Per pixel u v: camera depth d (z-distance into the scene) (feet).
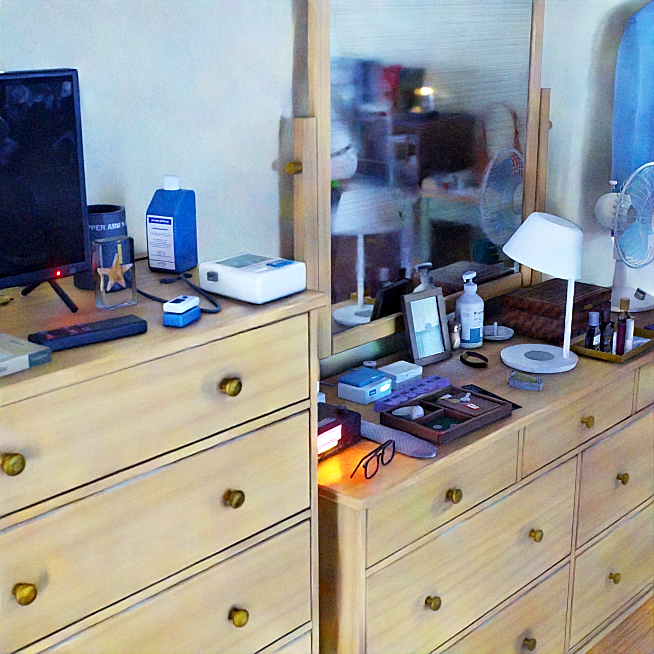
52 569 5.057
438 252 9.212
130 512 5.346
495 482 7.759
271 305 5.821
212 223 7.583
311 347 6.109
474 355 8.977
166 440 5.430
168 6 6.949
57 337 5.085
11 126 5.422
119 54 6.744
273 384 5.933
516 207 9.974
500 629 8.233
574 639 9.233
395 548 6.988
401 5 8.249
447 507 7.352
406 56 8.408
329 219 8.073
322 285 8.157
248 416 5.836
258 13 7.524
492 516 7.820
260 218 7.919
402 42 8.341
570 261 8.470
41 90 5.498
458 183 9.234
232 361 5.666
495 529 7.887
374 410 7.949
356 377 8.159
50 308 5.784
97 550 5.236
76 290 6.129
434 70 8.697
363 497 6.595
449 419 7.724
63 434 4.955
